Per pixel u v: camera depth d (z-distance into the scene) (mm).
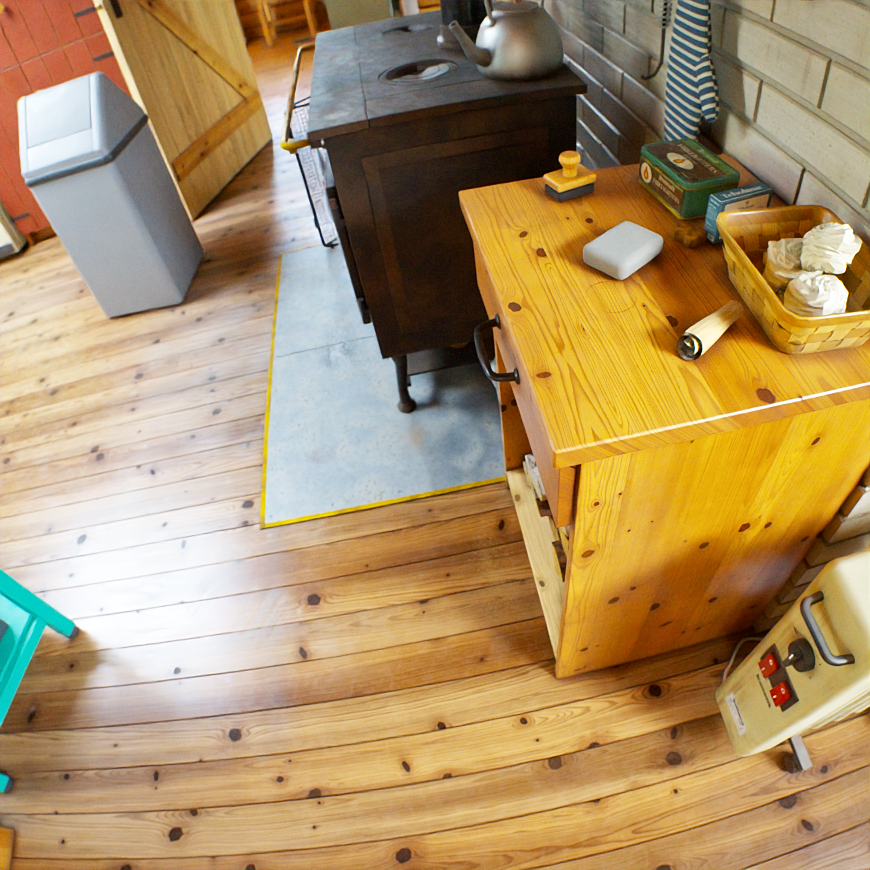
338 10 3492
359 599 1280
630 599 858
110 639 1273
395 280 1293
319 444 1579
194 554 1404
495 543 1329
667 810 929
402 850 943
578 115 1550
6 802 1028
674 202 743
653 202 778
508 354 778
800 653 630
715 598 933
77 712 1159
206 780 1051
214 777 1055
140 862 950
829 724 968
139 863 948
